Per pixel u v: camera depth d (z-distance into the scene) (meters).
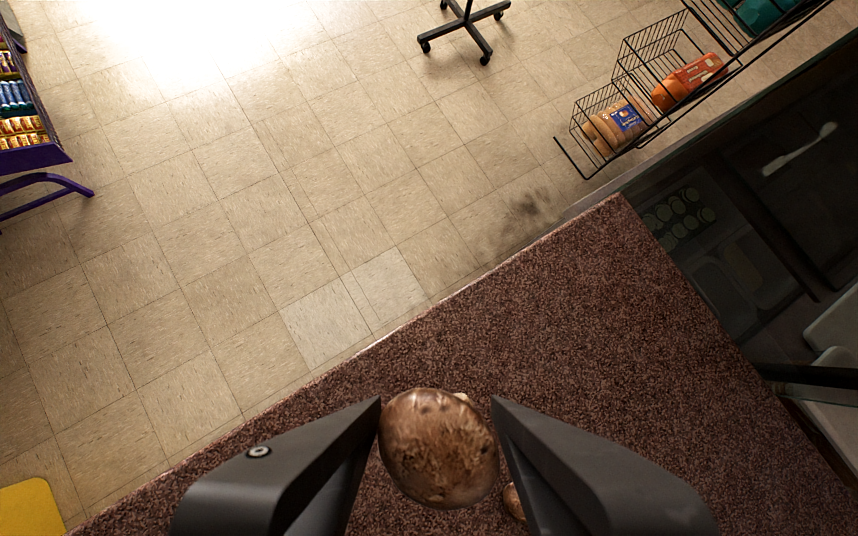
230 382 1.267
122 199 1.387
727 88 1.918
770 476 0.443
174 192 1.418
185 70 1.563
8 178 1.357
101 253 1.327
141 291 1.310
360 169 1.540
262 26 1.669
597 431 0.433
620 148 1.591
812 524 0.434
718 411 0.457
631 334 0.470
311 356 1.321
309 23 1.705
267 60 1.625
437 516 0.389
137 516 0.358
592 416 0.436
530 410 0.109
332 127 1.576
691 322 0.484
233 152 1.491
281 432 0.392
